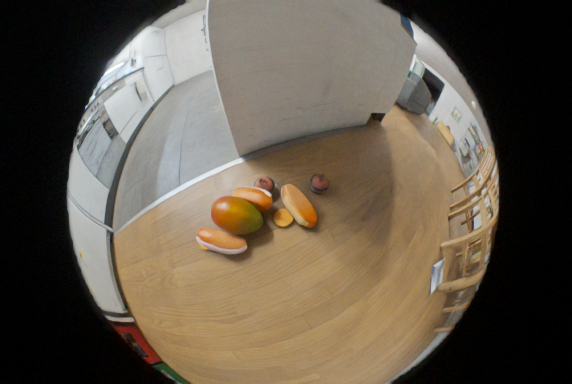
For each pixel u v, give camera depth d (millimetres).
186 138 564
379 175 488
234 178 451
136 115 568
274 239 367
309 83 325
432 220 390
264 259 340
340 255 347
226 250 296
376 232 377
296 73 278
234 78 229
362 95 432
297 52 209
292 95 351
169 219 368
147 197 399
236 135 401
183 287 269
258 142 479
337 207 416
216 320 235
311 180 415
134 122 563
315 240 368
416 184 487
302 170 475
